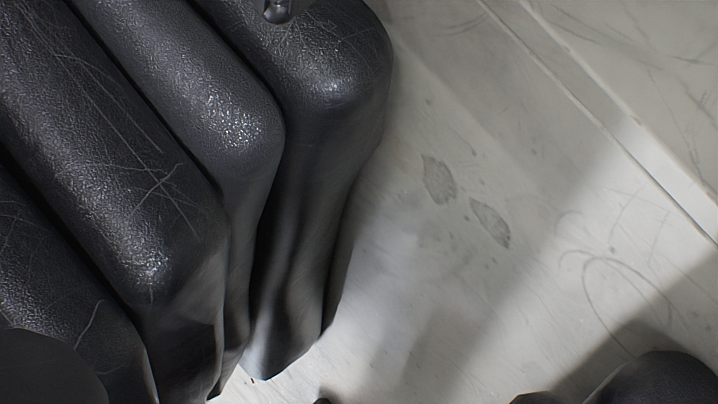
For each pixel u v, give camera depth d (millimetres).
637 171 433
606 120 429
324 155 542
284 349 812
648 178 431
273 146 502
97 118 486
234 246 584
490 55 463
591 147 447
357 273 723
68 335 459
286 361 847
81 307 467
